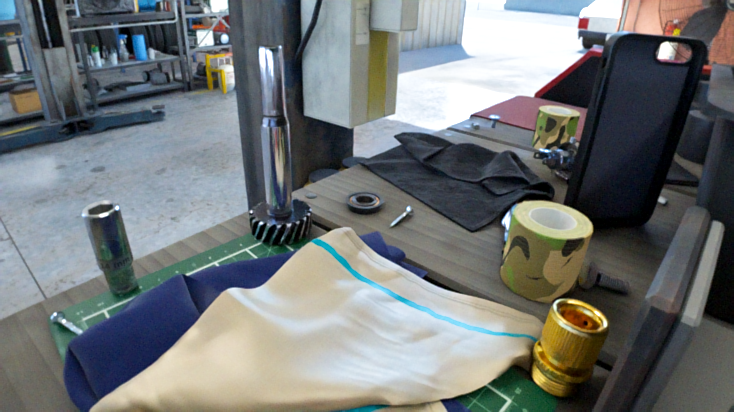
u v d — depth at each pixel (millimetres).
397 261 299
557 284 262
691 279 164
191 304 215
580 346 188
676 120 322
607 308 265
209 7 4706
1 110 3557
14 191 2443
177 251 310
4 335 226
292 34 1138
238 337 191
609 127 322
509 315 256
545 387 205
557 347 195
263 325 197
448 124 3866
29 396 192
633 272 301
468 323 249
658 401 177
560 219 280
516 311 258
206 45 4868
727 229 231
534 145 538
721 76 318
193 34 4750
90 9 3791
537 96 801
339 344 207
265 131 291
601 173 341
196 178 2668
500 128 611
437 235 341
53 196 2396
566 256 252
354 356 204
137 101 4410
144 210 2277
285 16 1101
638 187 352
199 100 4460
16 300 1581
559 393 201
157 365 180
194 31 4719
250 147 1412
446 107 4420
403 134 548
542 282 263
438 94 4955
